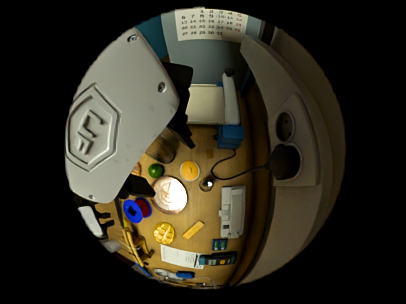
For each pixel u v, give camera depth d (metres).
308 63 0.065
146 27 0.145
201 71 0.480
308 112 0.068
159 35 0.284
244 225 0.315
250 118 0.430
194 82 0.566
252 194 0.352
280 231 0.083
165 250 0.269
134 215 0.260
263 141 0.318
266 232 0.231
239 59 0.372
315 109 0.068
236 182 0.366
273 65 0.110
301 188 0.075
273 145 0.137
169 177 0.352
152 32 0.222
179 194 0.341
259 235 0.225
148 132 0.051
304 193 0.068
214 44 0.302
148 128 0.050
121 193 0.066
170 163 0.385
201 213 0.334
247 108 0.458
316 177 0.051
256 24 0.118
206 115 0.359
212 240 0.295
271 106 0.150
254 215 0.304
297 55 0.086
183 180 0.368
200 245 0.289
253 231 0.271
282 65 0.092
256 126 0.373
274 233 0.093
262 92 0.175
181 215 0.330
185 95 0.079
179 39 0.264
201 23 0.176
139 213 0.253
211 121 0.342
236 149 0.401
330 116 0.066
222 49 0.327
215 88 0.399
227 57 0.373
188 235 0.298
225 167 0.382
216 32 0.228
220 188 0.361
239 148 0.402
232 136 0.293
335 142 0.060
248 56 0.199
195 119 0.354
